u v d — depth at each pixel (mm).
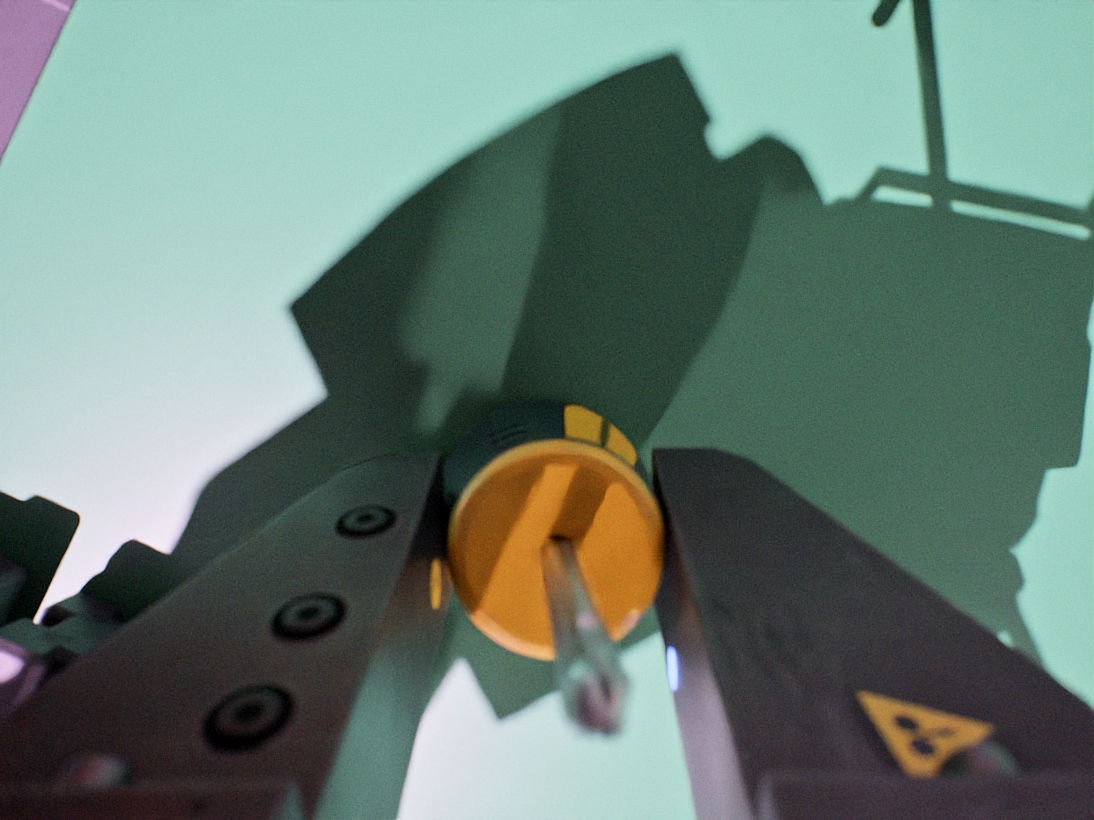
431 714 164
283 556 97
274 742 68
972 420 167
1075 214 166
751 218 163
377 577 91
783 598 85
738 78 161
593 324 162
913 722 68
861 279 164
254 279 158
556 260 161
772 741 66
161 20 155
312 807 61
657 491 118
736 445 165
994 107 164
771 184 163
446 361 161
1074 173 166
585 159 160
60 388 157
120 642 82
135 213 156
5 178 155
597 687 52
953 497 168
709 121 161
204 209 157
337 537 101
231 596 89
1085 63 165
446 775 165
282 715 71
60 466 158
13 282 156
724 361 164
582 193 161
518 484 99
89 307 157
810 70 162
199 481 159
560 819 166
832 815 52
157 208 157
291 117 157
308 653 79
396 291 160
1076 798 53
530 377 162
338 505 109
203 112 156
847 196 164
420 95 158
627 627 101
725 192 162
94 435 158
